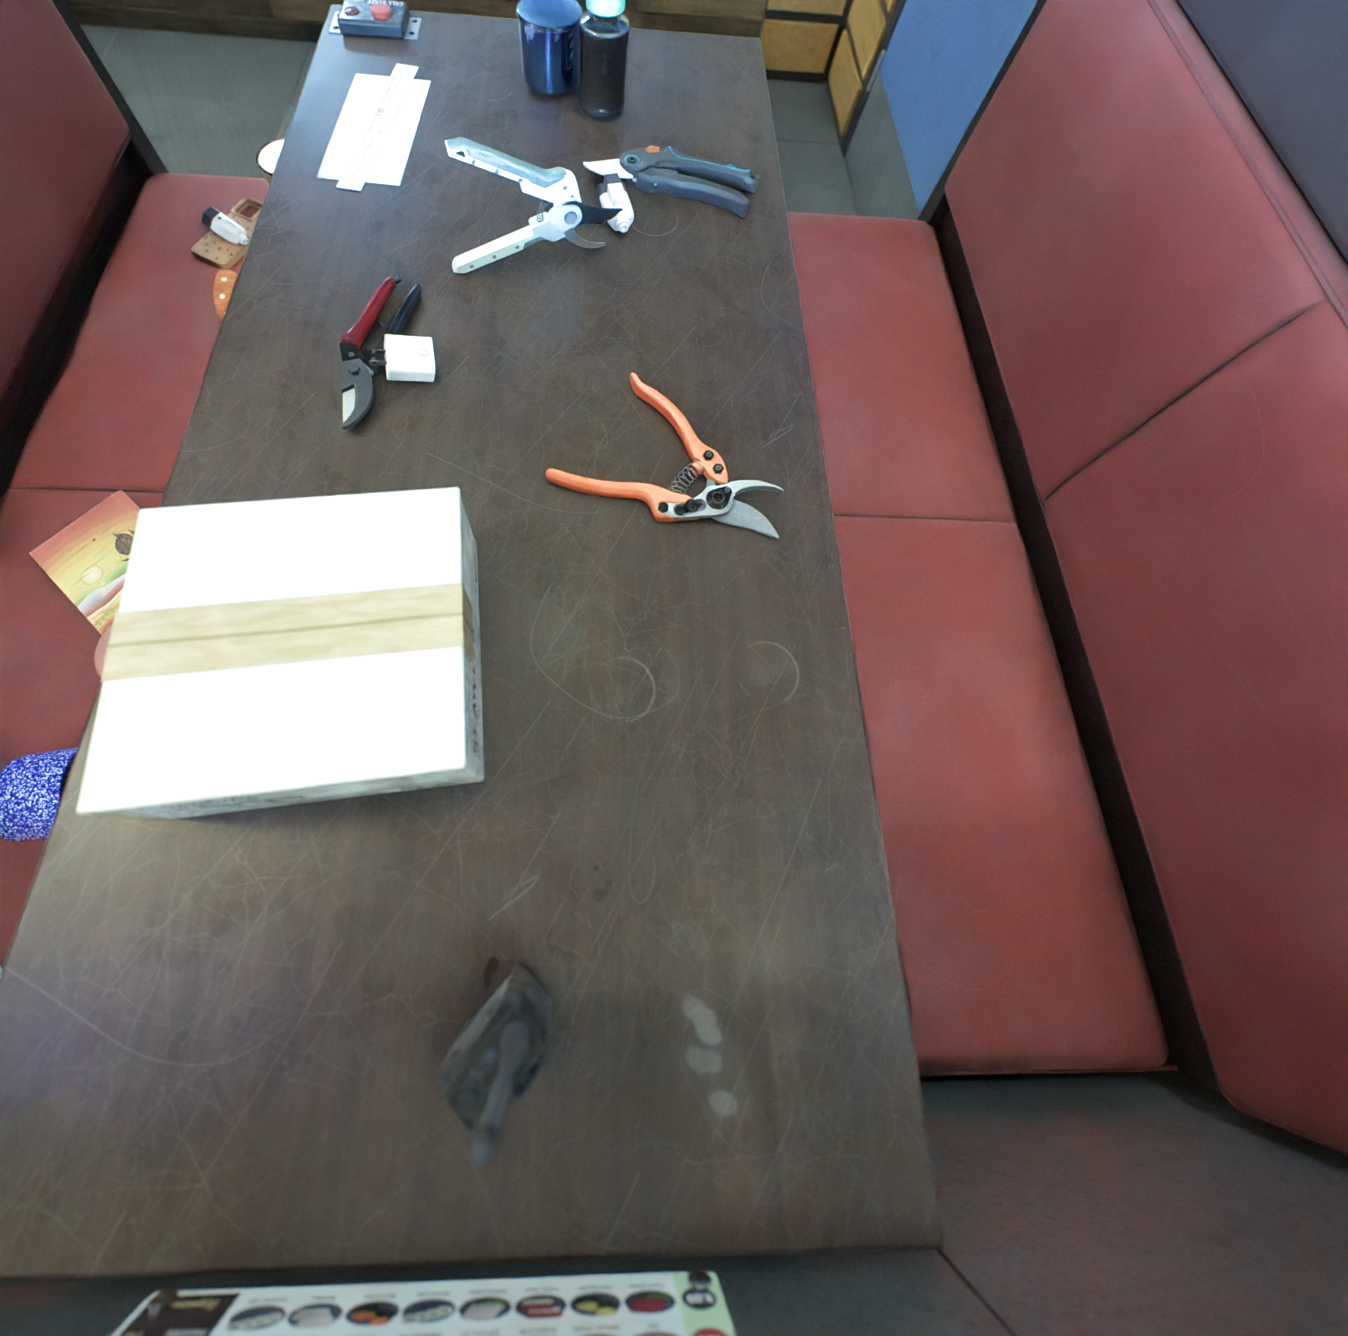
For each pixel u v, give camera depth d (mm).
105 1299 384
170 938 447
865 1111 433
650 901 477
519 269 731
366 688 428
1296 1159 558
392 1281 400
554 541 593
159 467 909
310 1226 392
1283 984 559
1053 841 782
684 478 611
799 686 552
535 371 673
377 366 645
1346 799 516
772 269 758
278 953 448
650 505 603
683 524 609
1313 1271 412
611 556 591
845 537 937
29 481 891
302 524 474
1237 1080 602
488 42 907
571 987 451
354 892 466
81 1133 402
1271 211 600
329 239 730
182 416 945
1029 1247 435
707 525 611
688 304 726
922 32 1560
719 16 2017
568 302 715
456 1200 401
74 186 945
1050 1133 606
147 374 972
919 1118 434
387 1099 419
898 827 776
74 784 483
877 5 1783
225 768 402
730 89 900
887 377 1068
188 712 414
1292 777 555
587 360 683
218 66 2004
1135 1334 359
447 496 492
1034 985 717
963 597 908
